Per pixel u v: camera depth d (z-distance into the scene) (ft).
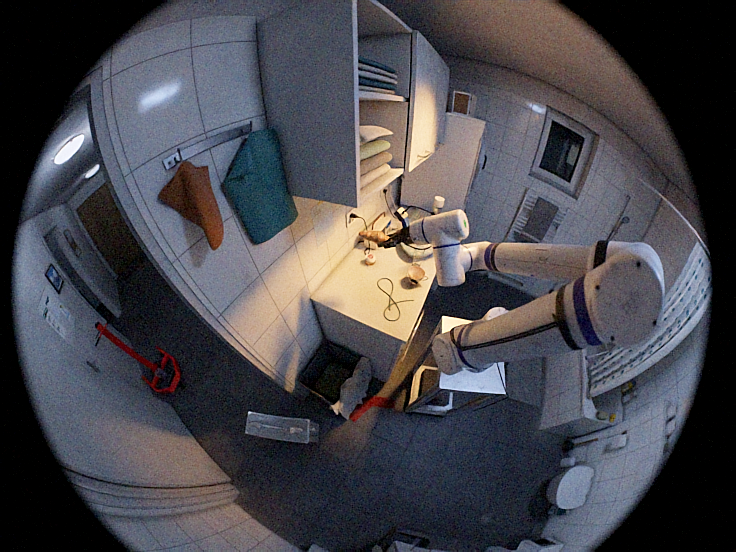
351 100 1.080
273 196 1.883
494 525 2.227
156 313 6.683
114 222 7.139
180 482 1.773
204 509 1.824
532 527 1.681
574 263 0.999
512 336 1.146
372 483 3.575
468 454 3.838
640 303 0.310
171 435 2.970
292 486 3.436
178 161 0.901
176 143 0.865
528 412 4.266
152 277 8.282
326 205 2.929
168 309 6.852
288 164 1.750
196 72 0.610
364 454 4.078
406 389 5.166
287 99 1.217
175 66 0.430
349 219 3.703
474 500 2.935
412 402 4.141
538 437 3.678
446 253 2.081
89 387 1.272
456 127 3.427
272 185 1.801
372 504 3.197
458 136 3.559
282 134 1.511
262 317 2.566
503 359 1.421
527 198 4.749
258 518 2.655
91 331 2.807
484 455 3.737
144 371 4.868
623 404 2.005
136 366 4.728
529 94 2.722
